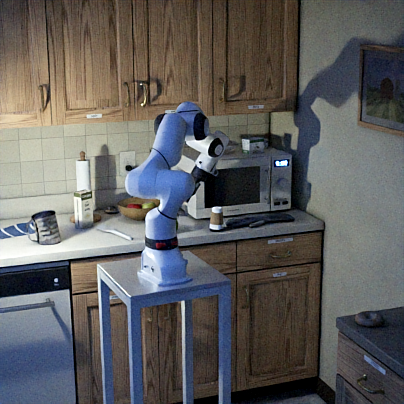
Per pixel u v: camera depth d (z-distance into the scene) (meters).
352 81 3.245
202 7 3.455
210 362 3.556
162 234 2.737
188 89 3.522
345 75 3.295
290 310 3.642
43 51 3.259
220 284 2.721
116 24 3.347
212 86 3.558
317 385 3.809
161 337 3.438
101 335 2.976
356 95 3.226
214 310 3.501
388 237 3.096
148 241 2.757
